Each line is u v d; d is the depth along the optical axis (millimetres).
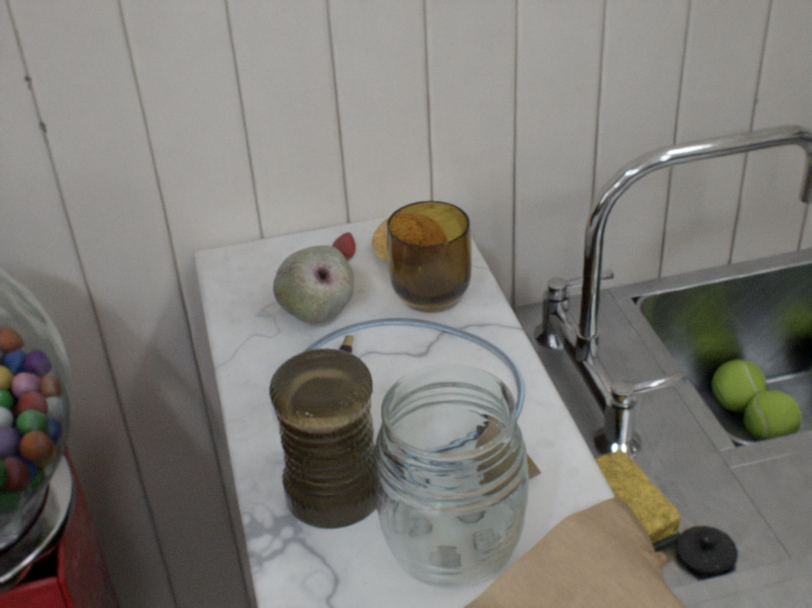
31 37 980
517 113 1155
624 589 768
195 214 1127
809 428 1382
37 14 970
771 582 897
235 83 1055
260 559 820
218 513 1386
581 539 797
